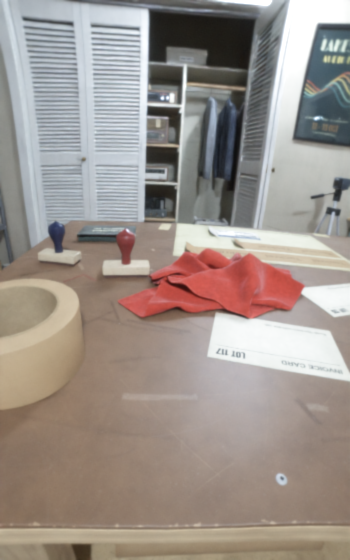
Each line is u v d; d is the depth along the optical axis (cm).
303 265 44.0
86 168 195.9
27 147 182.0
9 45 153.5
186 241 49.4
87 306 28.8
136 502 11.8
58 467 13.1
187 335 24.9
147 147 242.0
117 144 189.3
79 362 20.0
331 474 13.1
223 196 279.3
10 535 11.1
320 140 181.4
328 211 168.8
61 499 11.7
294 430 15.7
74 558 32.4
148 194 277.5
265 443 14.9
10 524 10.7
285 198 203.9
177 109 211.5
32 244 216.1
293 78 164.9
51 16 152.2
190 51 191.2
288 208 207.6
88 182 200.8
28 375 15.7
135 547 47.3
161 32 210.2
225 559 51.3
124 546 47.2
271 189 200.7
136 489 12.4
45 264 39.2
